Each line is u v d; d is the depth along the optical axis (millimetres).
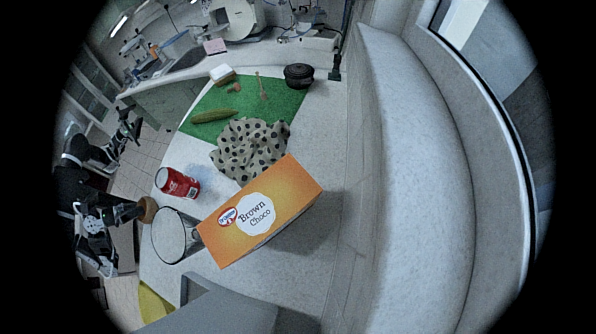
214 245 124
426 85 130
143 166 1303
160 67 640
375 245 78
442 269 55
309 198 148
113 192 1094
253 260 263
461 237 62
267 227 135
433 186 80
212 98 461
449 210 72
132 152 1404
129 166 1299
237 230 133
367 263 79
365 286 69
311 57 564
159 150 1402
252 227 135
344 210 286
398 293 53
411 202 77
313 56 568
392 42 182
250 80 492
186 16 594
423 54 147
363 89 264
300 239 285
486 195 58
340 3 575
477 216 63
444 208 73
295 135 390
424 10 114
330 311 173
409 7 142
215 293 189
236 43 664
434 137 98
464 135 91
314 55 573
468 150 85
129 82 715
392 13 170
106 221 133
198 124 411
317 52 587
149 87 641
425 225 70
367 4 208
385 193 84
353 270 158
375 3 163
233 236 130
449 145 95
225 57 609
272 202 146
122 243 626
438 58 116
